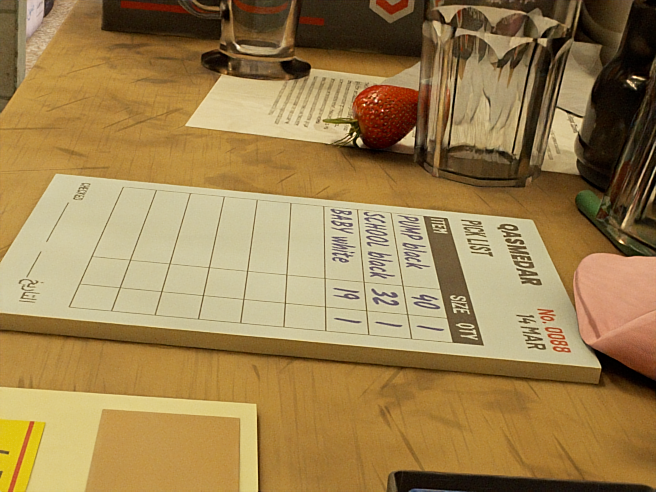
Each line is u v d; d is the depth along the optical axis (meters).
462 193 0.613
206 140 0.651
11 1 3.019
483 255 0.518
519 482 0.335
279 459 0.363
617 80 0.627
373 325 0.442
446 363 0.428
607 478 0.372
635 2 0.629
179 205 0.536
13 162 0.586
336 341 0.427
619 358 0.429
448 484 0.334
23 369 0.398
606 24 0.915
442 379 0.422
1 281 0.444
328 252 0.503
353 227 0.533
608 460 0.382
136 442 0.357
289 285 0.467
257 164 0.622
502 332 0.448
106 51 0.812
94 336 0.424
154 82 0.751
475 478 0.334
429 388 0.415
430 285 0.482
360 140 0.679
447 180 0.630
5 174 0.569
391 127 0.647
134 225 0.508
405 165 0.646
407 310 0.457
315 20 0.879
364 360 0.428
